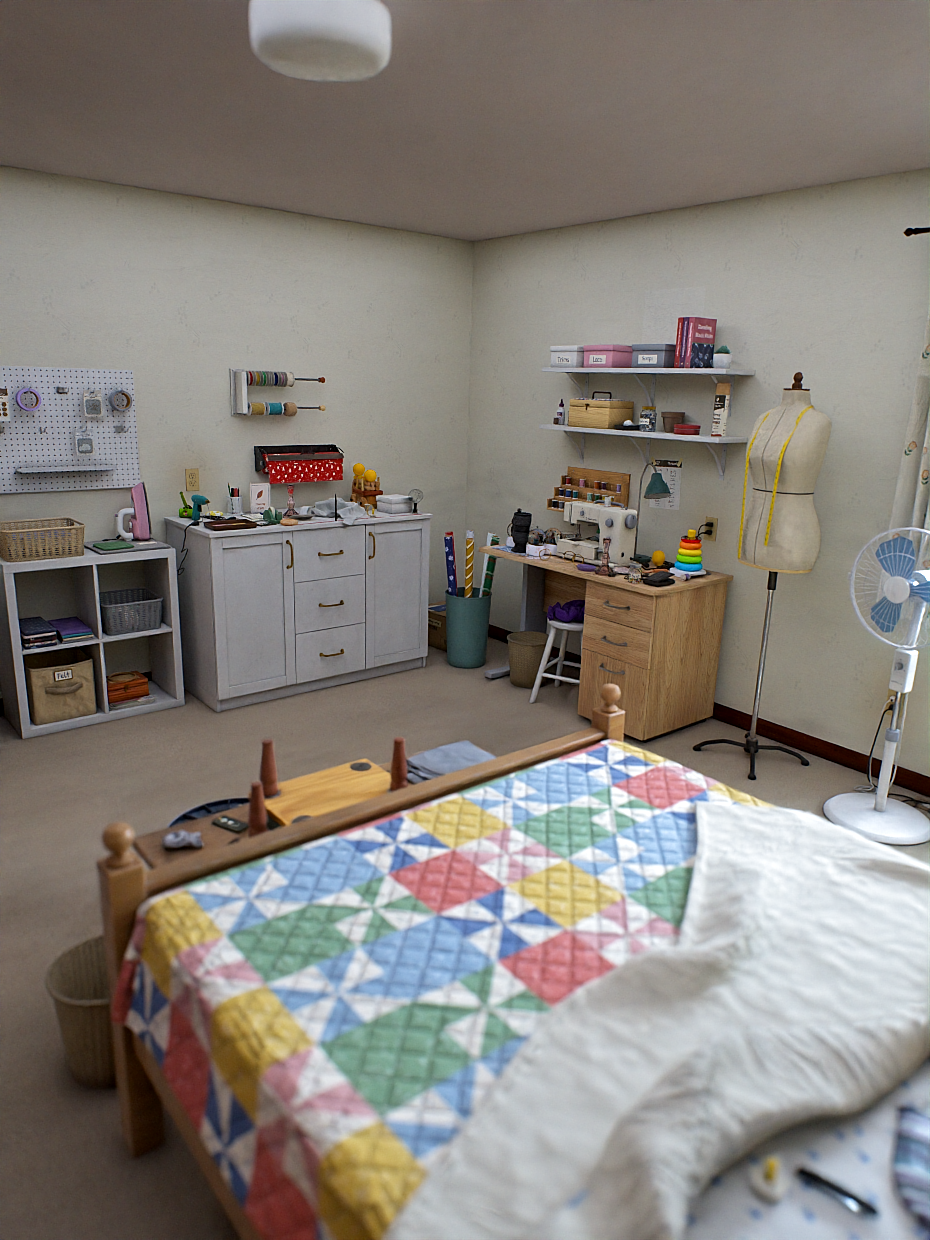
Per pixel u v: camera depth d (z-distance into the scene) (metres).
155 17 2.098
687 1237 1.056
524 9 1.991
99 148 3.338
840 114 2.668
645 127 2.861
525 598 4.888
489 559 4.914
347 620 4.597
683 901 1.736
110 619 4.041
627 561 4.218
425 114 2.793
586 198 3.961
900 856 1.879
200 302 4.308
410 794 2.111
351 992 1.449
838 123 2.757
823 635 3.858
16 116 2.950
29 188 3.741
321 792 2.325
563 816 2.065
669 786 2.237
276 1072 1.269
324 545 4.405
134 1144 1.813
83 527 3.877
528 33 2.126
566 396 4.852
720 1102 1.165
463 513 5.685
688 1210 1.037
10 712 4.013
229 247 4.337
